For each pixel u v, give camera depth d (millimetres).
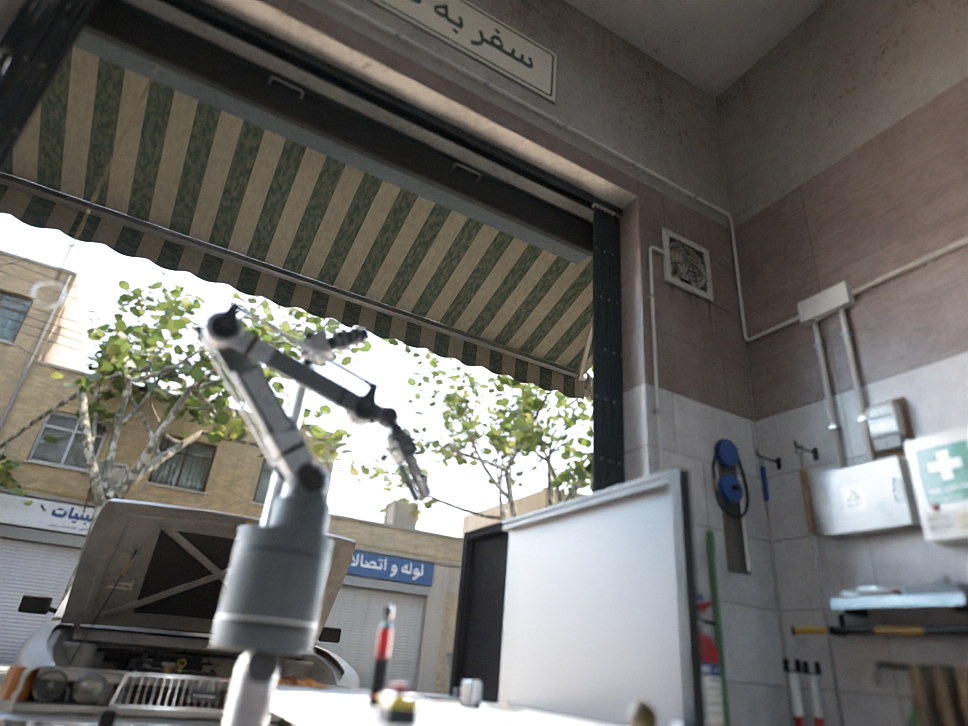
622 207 3269
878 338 2572
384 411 2245
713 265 3307
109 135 3437
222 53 2601
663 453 2611
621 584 1987
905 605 2064
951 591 1973
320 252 4125
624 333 2949
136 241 3808
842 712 2280
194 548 3317
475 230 4117
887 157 2779
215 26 2458
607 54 3535
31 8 2136
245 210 3852
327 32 2510
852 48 3134
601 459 2606
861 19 3136
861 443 2507
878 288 2636
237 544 1865
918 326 2441
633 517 2026
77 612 3276
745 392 3048
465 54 2894
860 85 3024
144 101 3323
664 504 1915
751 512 2755
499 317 4703
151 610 3421
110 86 3251
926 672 1838
